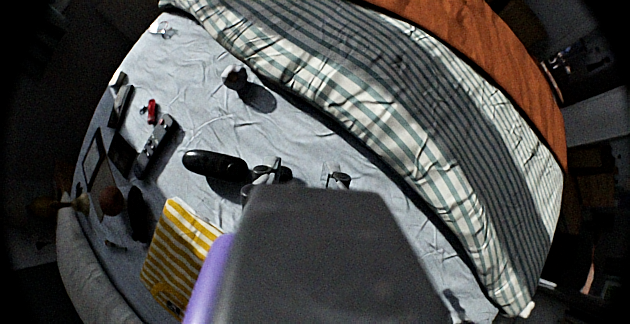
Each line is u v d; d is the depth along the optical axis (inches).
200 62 12.96
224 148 12.47
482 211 8.54
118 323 7.55
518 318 29.17
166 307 9.89
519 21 21.61
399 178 12.64
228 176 11.25
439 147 8.54
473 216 8.27
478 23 11.05
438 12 10.80
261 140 12.55
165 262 10.23
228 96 12.74
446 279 12.34
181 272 10.27
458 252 12.51
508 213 10.09
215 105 12.68
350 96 9.33
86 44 12.54
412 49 10.47
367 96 8.98
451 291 12.28
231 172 10.85
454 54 10.92
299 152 12.56
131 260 11.52
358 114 9.61
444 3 11.00
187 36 13.17
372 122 9.35
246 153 12.48
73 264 6.91
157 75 12.83
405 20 10.88
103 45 17.97
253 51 10.74
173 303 9.88
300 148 12.58
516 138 10.79
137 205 10.62
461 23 10.85
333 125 12.72
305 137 12.63
